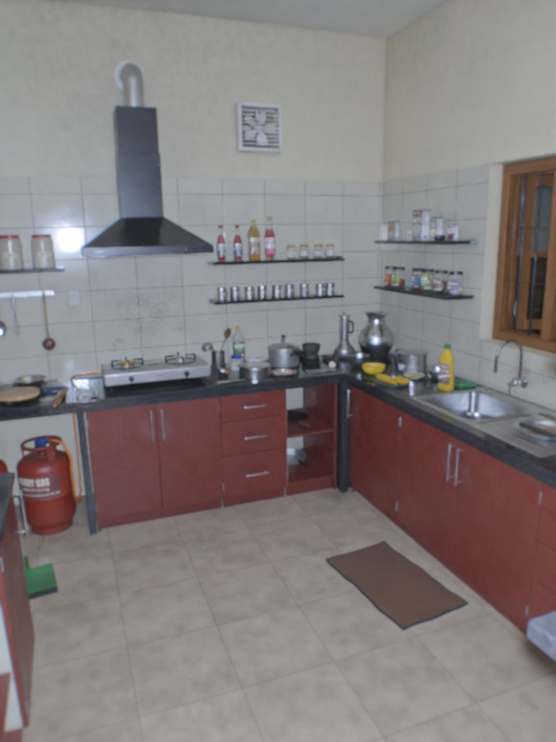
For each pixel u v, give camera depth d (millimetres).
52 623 2545
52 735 1947
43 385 3471
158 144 3319
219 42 3532
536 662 2254
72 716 2030
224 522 3459
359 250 4180
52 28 3195
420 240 3491
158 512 3504
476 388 3227
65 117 3322
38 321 3511
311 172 3931
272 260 3794
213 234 3778
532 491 2236
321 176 3962
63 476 3290
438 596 2695
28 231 3381
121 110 3208
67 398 3175
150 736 1946
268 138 3901
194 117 3580
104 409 3169
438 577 2855
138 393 3256
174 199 3641
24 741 1921
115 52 3339
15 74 3182
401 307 4065
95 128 3393
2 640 1769
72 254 3497
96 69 3323
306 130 3853
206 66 3537
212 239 3783
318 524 3417
